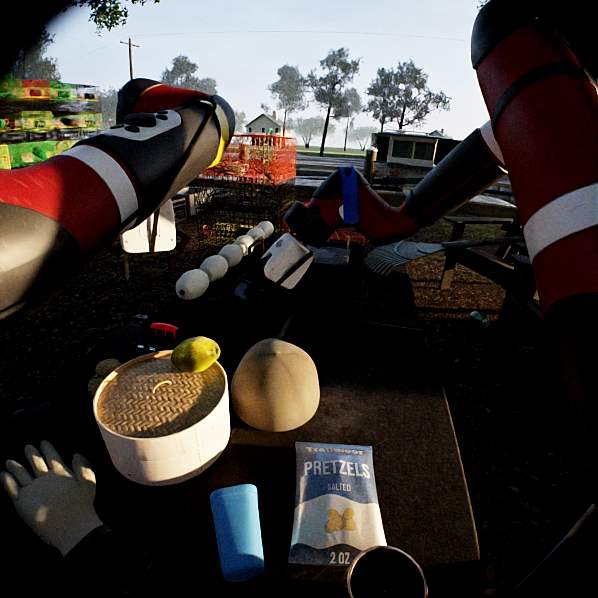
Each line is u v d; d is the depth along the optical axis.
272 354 0.608
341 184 0.642
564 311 0.207
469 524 0.418
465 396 1.389
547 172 0.223
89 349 1.561
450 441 0.558
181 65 39.005
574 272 0.201
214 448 0.494
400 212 0.641
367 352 0.809
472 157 0.488
